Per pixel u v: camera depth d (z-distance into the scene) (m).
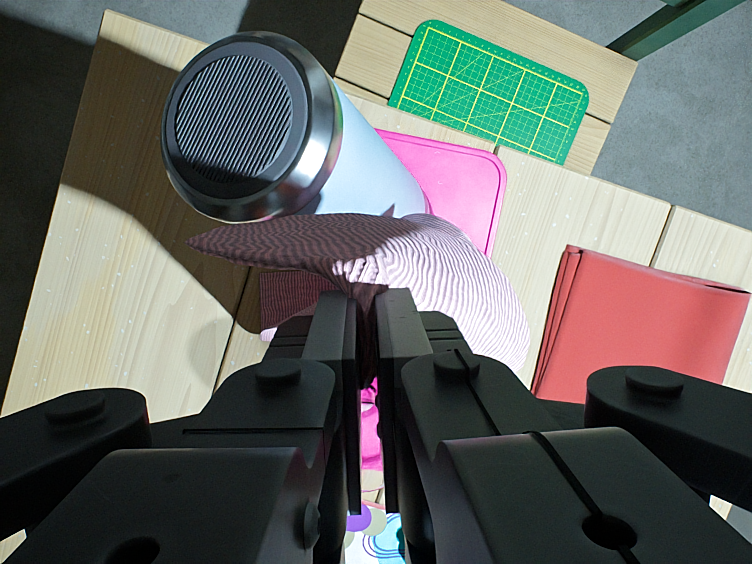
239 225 0.158
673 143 1.207
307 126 0.194
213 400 0.050
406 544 0.058
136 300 0.446
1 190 1.146
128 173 0.433
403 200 0.316
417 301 0.113
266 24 1.134
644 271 0.459
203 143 0.204
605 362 0.468
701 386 0.050
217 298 0.449
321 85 0.198
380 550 0.482
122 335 0.449
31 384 0.450
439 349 0.075
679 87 1.193
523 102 0.735
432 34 0.718
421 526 0.055
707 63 1.190
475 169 0.445
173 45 0.424
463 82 0.727
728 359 0.467
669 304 0.463
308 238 0.121
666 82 1.190
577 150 0.749
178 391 0.457
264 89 0.199
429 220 0.272
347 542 0.479
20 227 1.157
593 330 0.463
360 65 0.721
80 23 1.115
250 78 0.201
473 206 0.449
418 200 0.358
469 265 0.141
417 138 0.440
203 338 0.452
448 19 0.719
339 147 0.207
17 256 1.164
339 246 0.111
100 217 0.436
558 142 0.743
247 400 0.050
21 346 0.446
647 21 0.677
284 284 0.447
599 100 0.742
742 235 0.465
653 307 0.463
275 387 0.052
